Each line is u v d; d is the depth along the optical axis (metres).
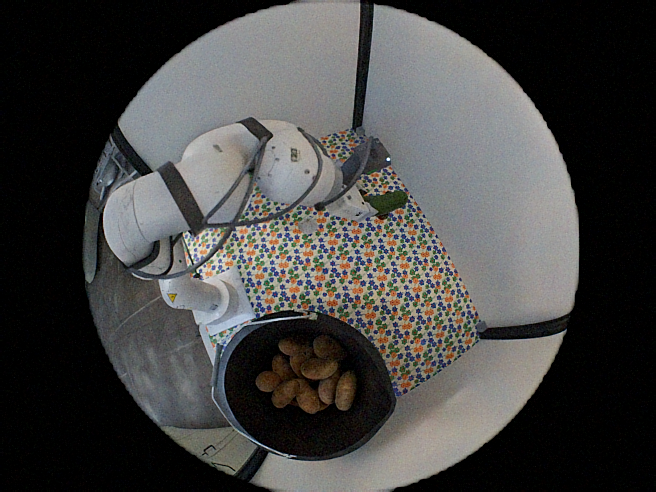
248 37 0.334
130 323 1.303
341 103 0.723
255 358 0.473
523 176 0.301
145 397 1.065
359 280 0.676
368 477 0.221
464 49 0.223
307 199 0.277
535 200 0.293
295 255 0.702
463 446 0.185
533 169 0.266
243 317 0.632
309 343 0.604
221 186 0.201
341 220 0.737
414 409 0.438
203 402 1.150
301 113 0.696
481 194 0.448
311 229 0.690
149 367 1.193
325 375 0.469
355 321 0.638
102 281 1.407
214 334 0.616
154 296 1.393
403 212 0.746
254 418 0.367
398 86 0.512
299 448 0.323
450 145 0.470
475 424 0.233
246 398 0.397
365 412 0.379
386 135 0.721
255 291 0.667
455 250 0.648
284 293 0.665
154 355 1.237
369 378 0.420
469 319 0.627
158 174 0.176
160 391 1.130
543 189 0.259
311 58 0.493
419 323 0.631
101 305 1.317
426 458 0.214
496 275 0.494
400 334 0.623
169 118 0.437
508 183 0.351
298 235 0.722
